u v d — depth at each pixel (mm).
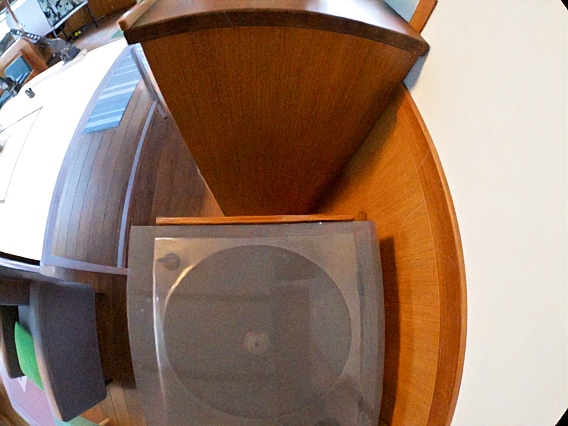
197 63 220
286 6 156
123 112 1491
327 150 436
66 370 490
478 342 120
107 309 1015
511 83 81
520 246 95
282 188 624
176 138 1416
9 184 462
